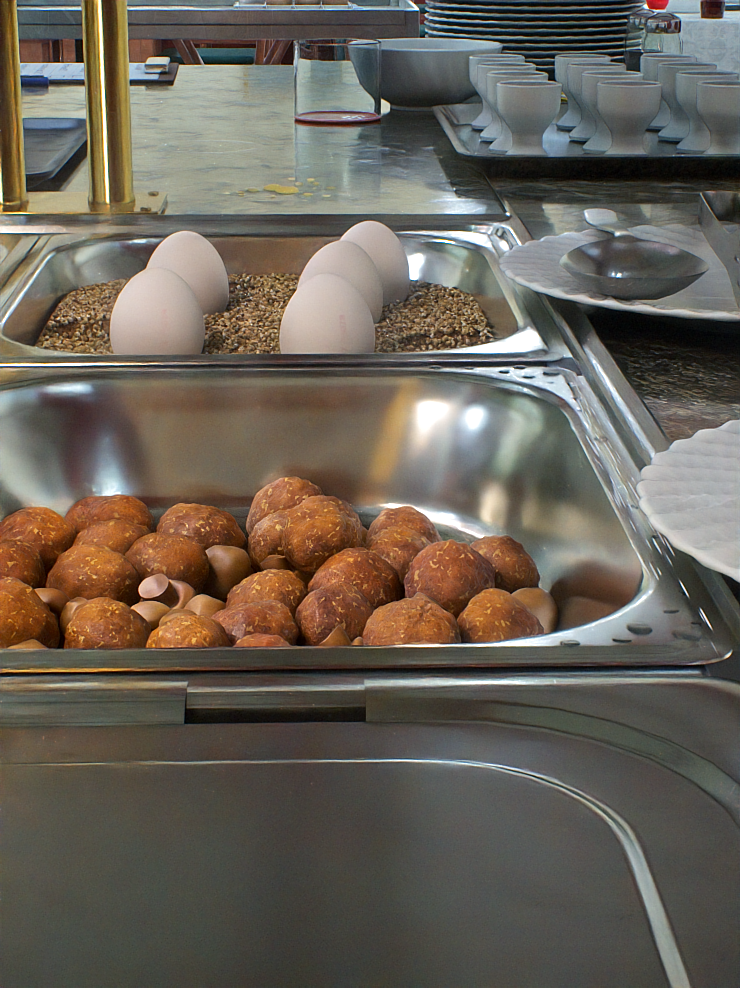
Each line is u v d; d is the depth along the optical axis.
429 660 0.497
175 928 0.365
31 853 0.393
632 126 1.424
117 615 0.627
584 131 1.591
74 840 0.399
